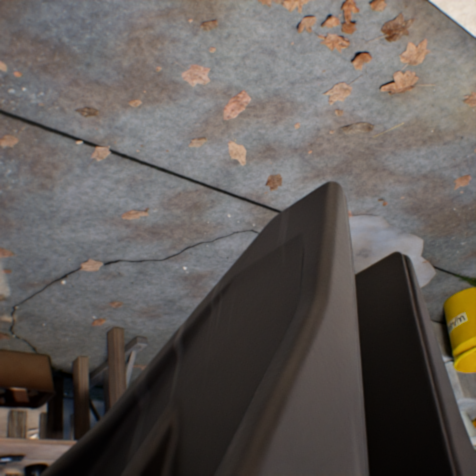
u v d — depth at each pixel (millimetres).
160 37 1340
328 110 1619
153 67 1401
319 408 56
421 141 1795
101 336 2400
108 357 2323
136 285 2144
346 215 89
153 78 1427
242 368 73
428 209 2098
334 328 67
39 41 1292
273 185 1829
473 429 2809
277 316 76
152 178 1707
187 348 85
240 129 1616
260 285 83
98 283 2089
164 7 1282
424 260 2384
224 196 1832
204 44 1376
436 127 1757
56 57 1332
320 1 1341
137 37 1329
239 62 1436
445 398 82
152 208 1815
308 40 1421
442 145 1829
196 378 78
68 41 1305
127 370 2466
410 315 91
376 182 1917
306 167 1794
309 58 1465
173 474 69
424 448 77
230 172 1749
